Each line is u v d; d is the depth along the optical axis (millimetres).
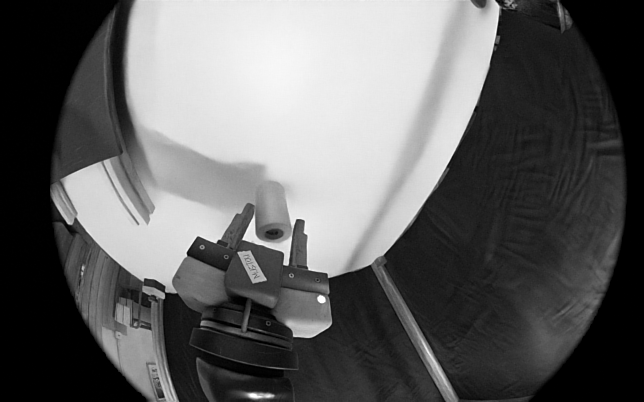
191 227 203
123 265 148
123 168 78
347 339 411
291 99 154
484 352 164
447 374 227
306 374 279
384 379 278
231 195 201
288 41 111
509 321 145
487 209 281
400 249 571
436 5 100
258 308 71
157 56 53
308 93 157
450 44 149
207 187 177
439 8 103
